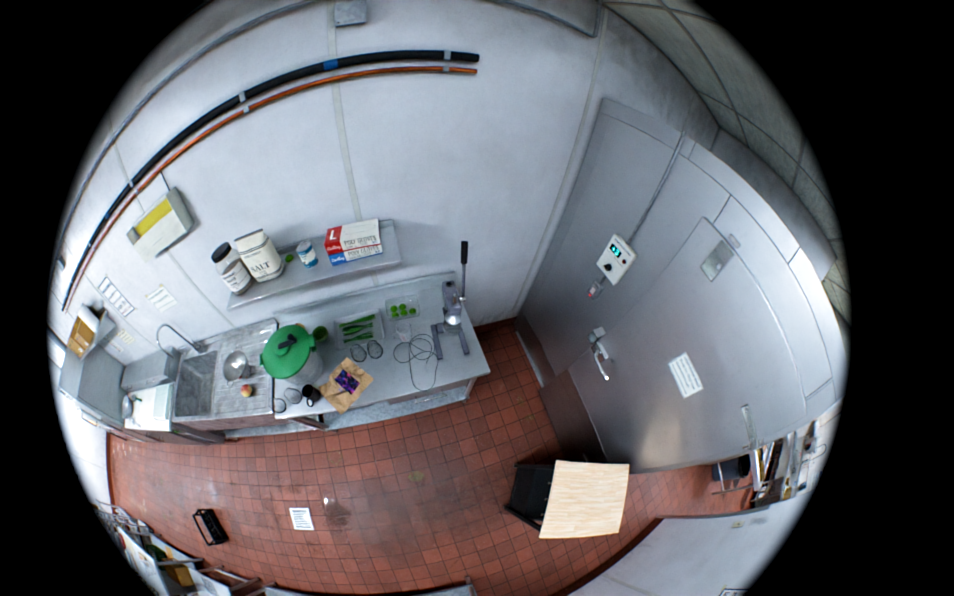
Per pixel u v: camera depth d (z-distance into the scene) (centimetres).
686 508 115.5
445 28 38.3
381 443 182.8
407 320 147.4
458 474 171.5
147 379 80.3
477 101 70.2
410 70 51.1
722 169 30.6
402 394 121.1
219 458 141.0
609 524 77.0
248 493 130.3
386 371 127.9
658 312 80.8
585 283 138.2
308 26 22.0
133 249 38.8
